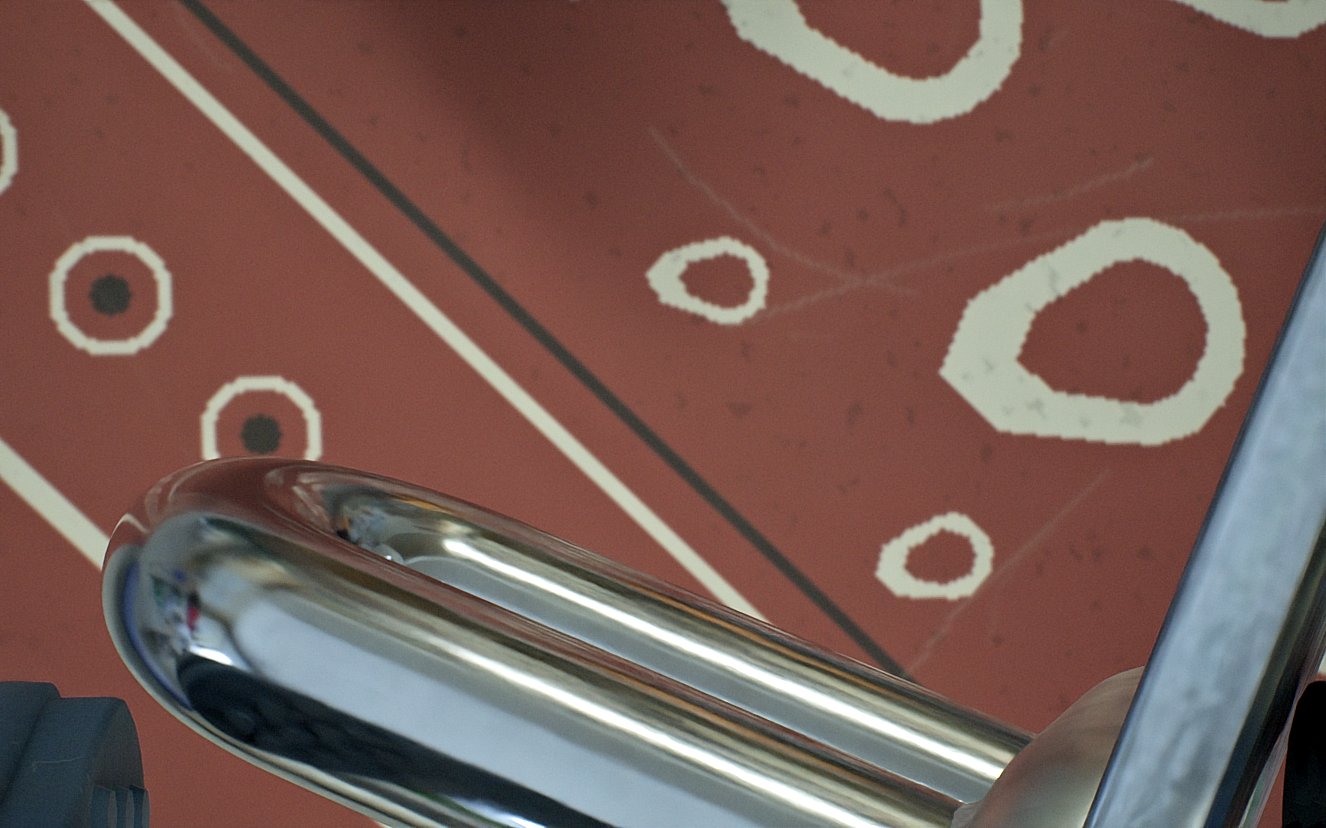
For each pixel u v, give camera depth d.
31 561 0.253
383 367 0.263
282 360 0.261
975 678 0.275
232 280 0.261
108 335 0.257
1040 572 0.278
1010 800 0.130
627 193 0.272
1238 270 0.288
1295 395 0.114
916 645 0.274
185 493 0.149
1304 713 0.142
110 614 0.148
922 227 0.279
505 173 0.269
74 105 0.259
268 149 0.263
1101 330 0.283
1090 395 0.282
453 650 0.139
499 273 0.267
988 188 0.282
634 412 0.269
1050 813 0.128
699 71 0.275
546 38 0.271
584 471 0.267
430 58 0.268
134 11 0.261
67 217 0.257
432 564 0.160
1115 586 0.280
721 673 0.156
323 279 0.263
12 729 0.133
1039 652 0.277
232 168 0.262
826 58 0.279
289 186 0.263
